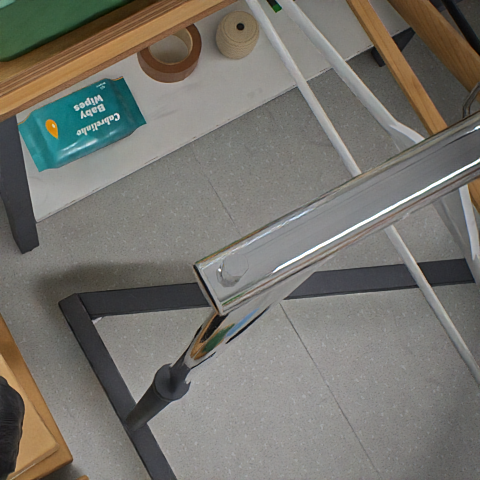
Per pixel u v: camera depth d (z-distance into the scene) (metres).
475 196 0.628
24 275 2.110
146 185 2.144
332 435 2.047
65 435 2.050
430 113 0.637
